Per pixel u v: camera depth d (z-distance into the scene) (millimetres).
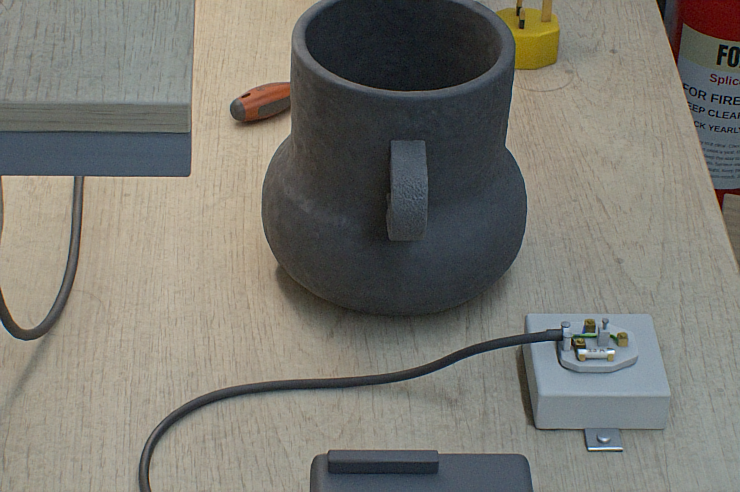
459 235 1537
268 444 1468
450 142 1501
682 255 1663
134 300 1592
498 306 1602
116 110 1025
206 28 1914
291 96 1550
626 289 1625
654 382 1486
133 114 1027
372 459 1375
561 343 1505
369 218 1529
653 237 1681
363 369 1537
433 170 1510
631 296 1618
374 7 1597
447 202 1531
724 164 2587
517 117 1814
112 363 1532
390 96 1473
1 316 1457
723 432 1496
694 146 1788
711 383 1539
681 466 1466
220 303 1593
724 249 1671
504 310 1599
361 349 1555
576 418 1486
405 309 1557
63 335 1556
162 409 1494
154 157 1044
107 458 1451
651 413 1486
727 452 1479
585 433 1485
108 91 1029
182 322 1573
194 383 1518
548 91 1849
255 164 1743
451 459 1395
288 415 1494
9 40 1064
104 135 1036
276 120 1796
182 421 1484
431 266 1534
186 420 1485
